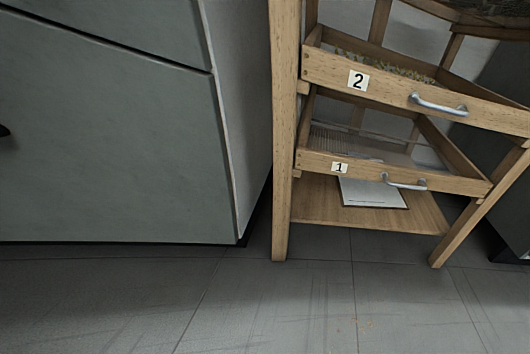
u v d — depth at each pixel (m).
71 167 0.332
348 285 0.581
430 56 0.950
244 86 0.392
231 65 0.332
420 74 0.730
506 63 0.874
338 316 0.516
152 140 0.318
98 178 0.345
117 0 0.237
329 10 0.819
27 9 0.240
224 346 0.428
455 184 0.490
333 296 0.548
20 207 0.362
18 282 0.448
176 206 0.391
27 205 0.362
